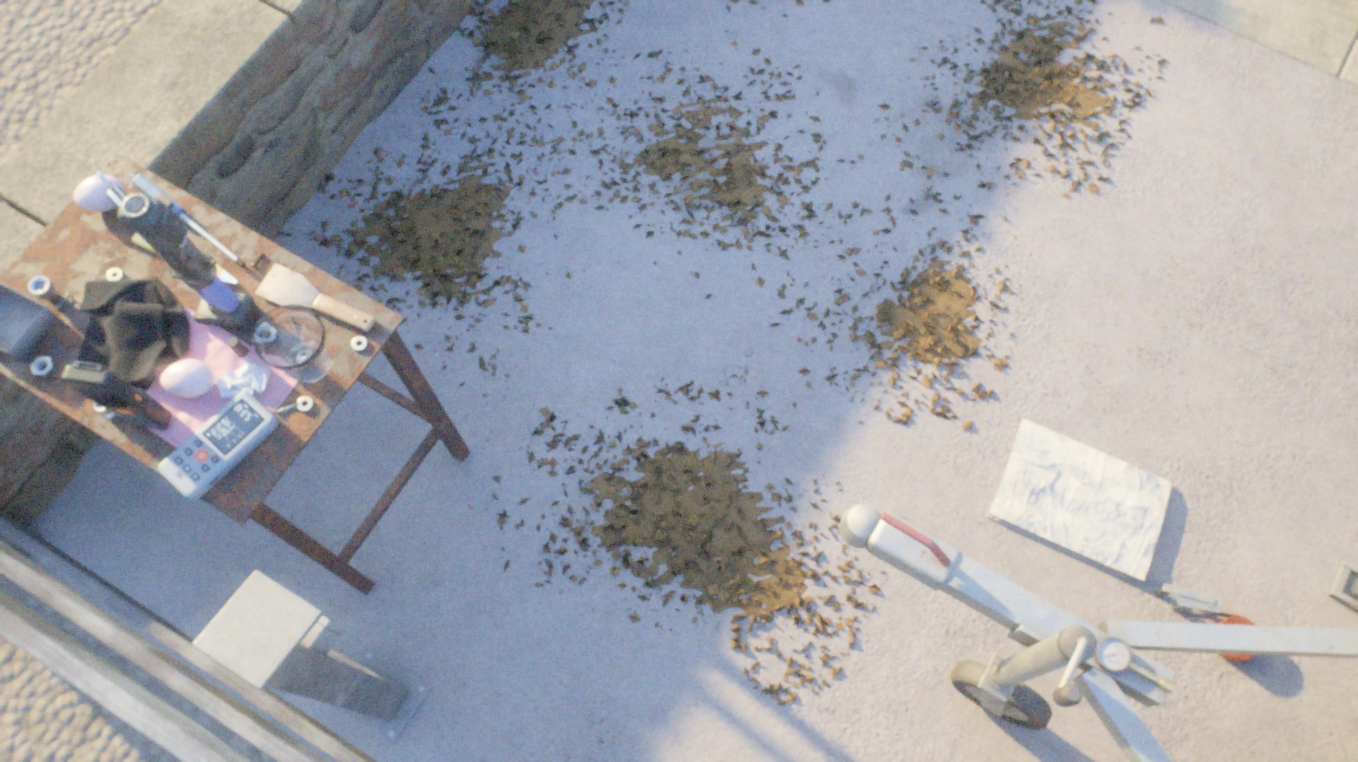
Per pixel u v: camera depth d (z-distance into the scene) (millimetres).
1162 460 2424
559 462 2405
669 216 2642
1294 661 2262
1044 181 2691
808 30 2856
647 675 2236
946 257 2609
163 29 2225
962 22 2872
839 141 2728
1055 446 2415
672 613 2284
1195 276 2597
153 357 1708
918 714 2213
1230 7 2901
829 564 2327
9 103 2750
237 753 1270
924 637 2271
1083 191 2682
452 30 2830
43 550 2001
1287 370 2508
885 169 2699
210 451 1644
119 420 1693
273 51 2247
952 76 2807
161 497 2364
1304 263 2614
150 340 1732
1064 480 2387
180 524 2342
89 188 1781
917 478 2401
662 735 2192
